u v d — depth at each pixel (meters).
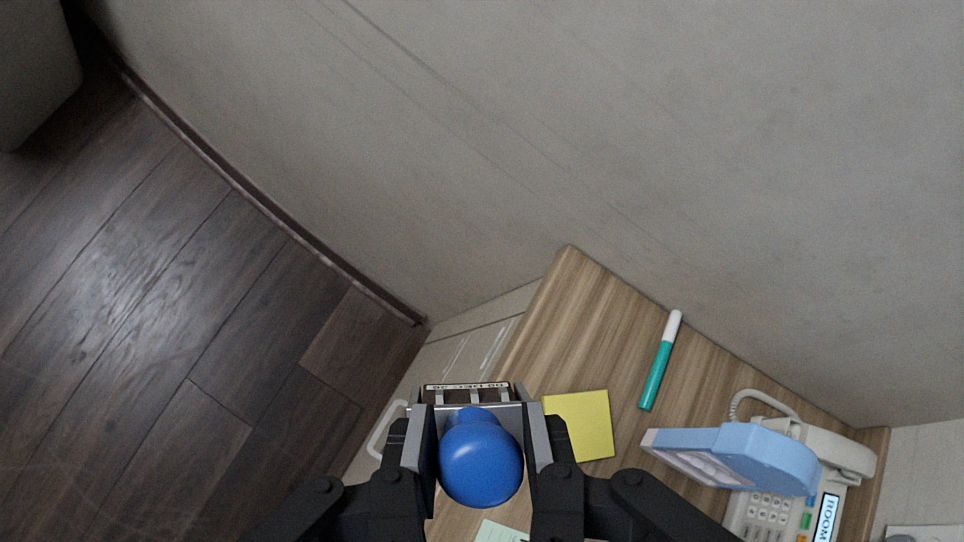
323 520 0.100
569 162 0.522
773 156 0.416
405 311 1.137
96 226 0.850
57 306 0.731
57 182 0.823
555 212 0.595
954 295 0.439
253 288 1.012
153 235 0.924
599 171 0.514
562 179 0.546
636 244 0.577
